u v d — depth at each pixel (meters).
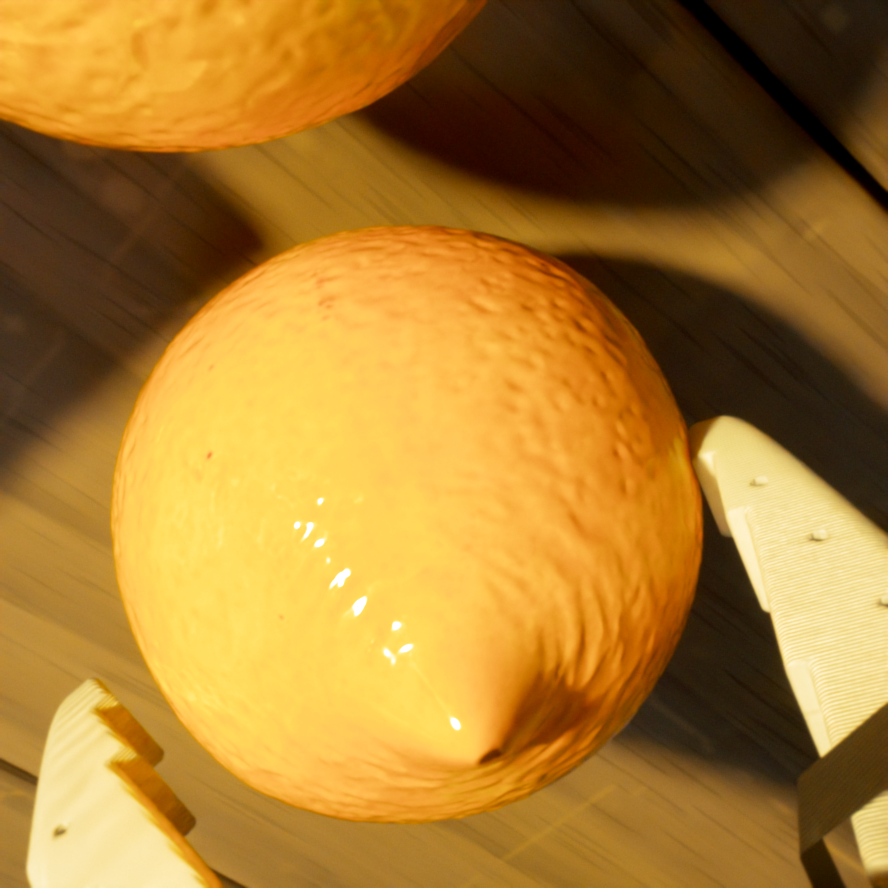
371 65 0.092
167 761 0.221
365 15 0.087
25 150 0.159
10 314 0.172
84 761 0.132
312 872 0.238
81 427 0.182
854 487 0.187
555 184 0.161
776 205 0.162
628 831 0.231
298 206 0.163
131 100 0.088
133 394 0.179
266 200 0.162
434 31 0.094
